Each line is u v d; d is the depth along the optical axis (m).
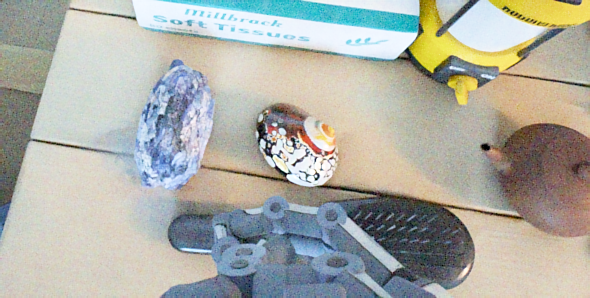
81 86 0.470
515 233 0.429
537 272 0.417
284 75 0.479
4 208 1.207
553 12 0.338
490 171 0.449
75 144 0.450
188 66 0.480
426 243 0.404
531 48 0.411
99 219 0.425
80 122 0.457
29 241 0.417
